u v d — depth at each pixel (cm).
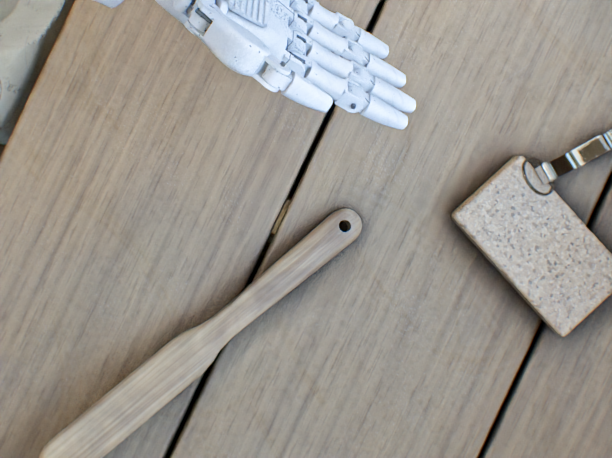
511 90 97.4
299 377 96.7
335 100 84.6
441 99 97.4
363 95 85.1
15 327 96.8
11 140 97.3
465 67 97.5
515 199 94.3
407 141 97.3
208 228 97.0
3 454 96.5
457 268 97.0
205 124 97.3
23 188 97.1
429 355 96.8
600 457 96.6
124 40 97.5
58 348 96.7
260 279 94.5
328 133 97.3
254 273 114.4
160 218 97.1
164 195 97.1
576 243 94.2
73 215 97.1
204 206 97.1
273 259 97.0
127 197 97.1
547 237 94.2
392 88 87.3
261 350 96.8
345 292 96.9
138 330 96.8
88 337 96.8
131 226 97.0
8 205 97.1
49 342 96.8
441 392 96.7
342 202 97.1
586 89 97.4
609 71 97.5
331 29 88.5
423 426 96.6
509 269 94.1
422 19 97.6
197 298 96.9
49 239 97.0
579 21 97.6
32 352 96.7
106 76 97.4
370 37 89.7
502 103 97.4
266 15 81.9
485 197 94.3
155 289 96.9
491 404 96.7
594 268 94.1
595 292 94.1
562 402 96.7
